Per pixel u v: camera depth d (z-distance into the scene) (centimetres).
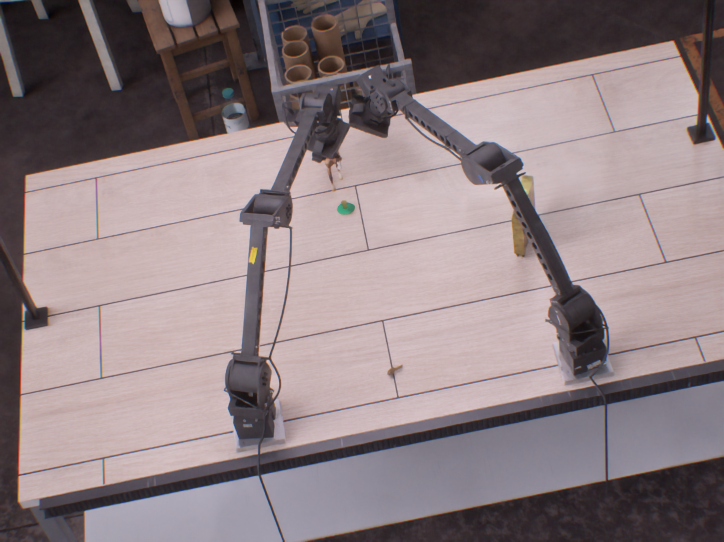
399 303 346.5
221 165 388.1
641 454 367.2
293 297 352.9
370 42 484.3
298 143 336.6
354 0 460.7
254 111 505.3
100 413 338.0
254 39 520.1
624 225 352.2
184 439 329.3
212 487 380.4
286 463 323.2
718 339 325.3
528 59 508.4
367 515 367.5
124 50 546.5
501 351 332.3
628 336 329.6
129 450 329.5
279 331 346.3
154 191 385.3
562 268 312.9
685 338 326.8
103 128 518.3
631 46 504.8
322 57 462.3
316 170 381.3
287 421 328.2
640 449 368.3
